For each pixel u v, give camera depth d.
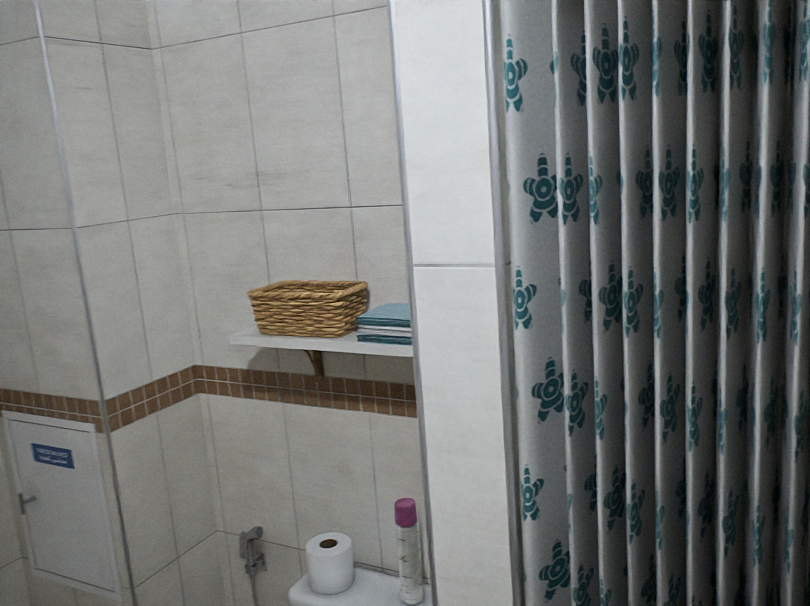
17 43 1.579
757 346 0.543
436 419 0.741
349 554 1.714
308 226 1.691
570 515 0.645
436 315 0.716
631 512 0.620
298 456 1.853
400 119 0.689
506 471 0.715
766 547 0.601
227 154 1.758
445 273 0.702
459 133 0.665
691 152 0.534
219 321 1.883
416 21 0.662
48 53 1.555
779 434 0.620
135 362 1.780
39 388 1.799
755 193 0.555
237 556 2.035
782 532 0.602
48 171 1.619
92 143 1.656
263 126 1.692
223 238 1.819
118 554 1.790
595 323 0.596
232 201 1.781
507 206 0.678
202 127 1.776
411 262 0.716
